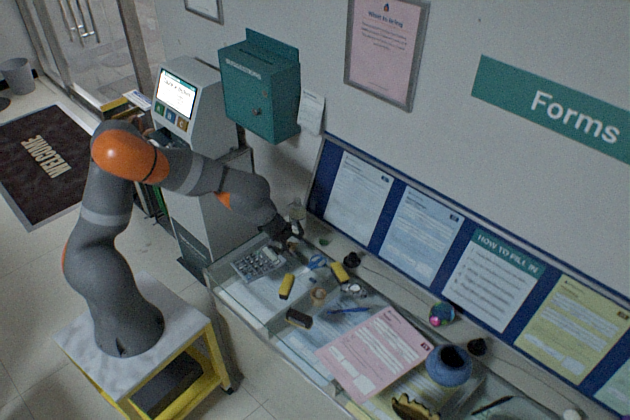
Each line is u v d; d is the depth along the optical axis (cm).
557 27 91.4
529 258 126.4
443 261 145.3
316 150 174.3
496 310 137.1
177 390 183.8
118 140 111.6
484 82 110.3
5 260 265.6
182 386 185.6
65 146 350.3
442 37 112.0
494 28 101.3
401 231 152.9
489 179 124.9
